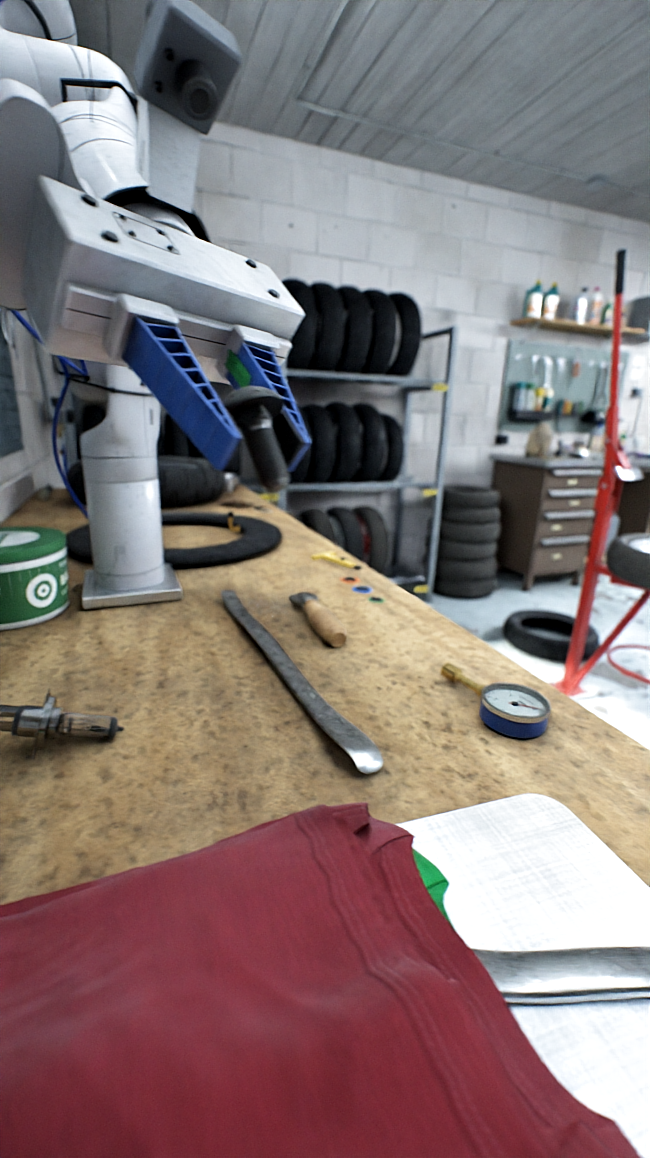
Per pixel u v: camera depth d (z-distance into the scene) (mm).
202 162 2442
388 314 2501
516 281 3231
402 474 3294
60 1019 169
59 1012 172
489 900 258
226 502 1333
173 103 227
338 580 766
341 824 265
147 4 1753
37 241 211
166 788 332
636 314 3604
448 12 1731
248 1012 183
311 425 2865
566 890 264
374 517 2918
